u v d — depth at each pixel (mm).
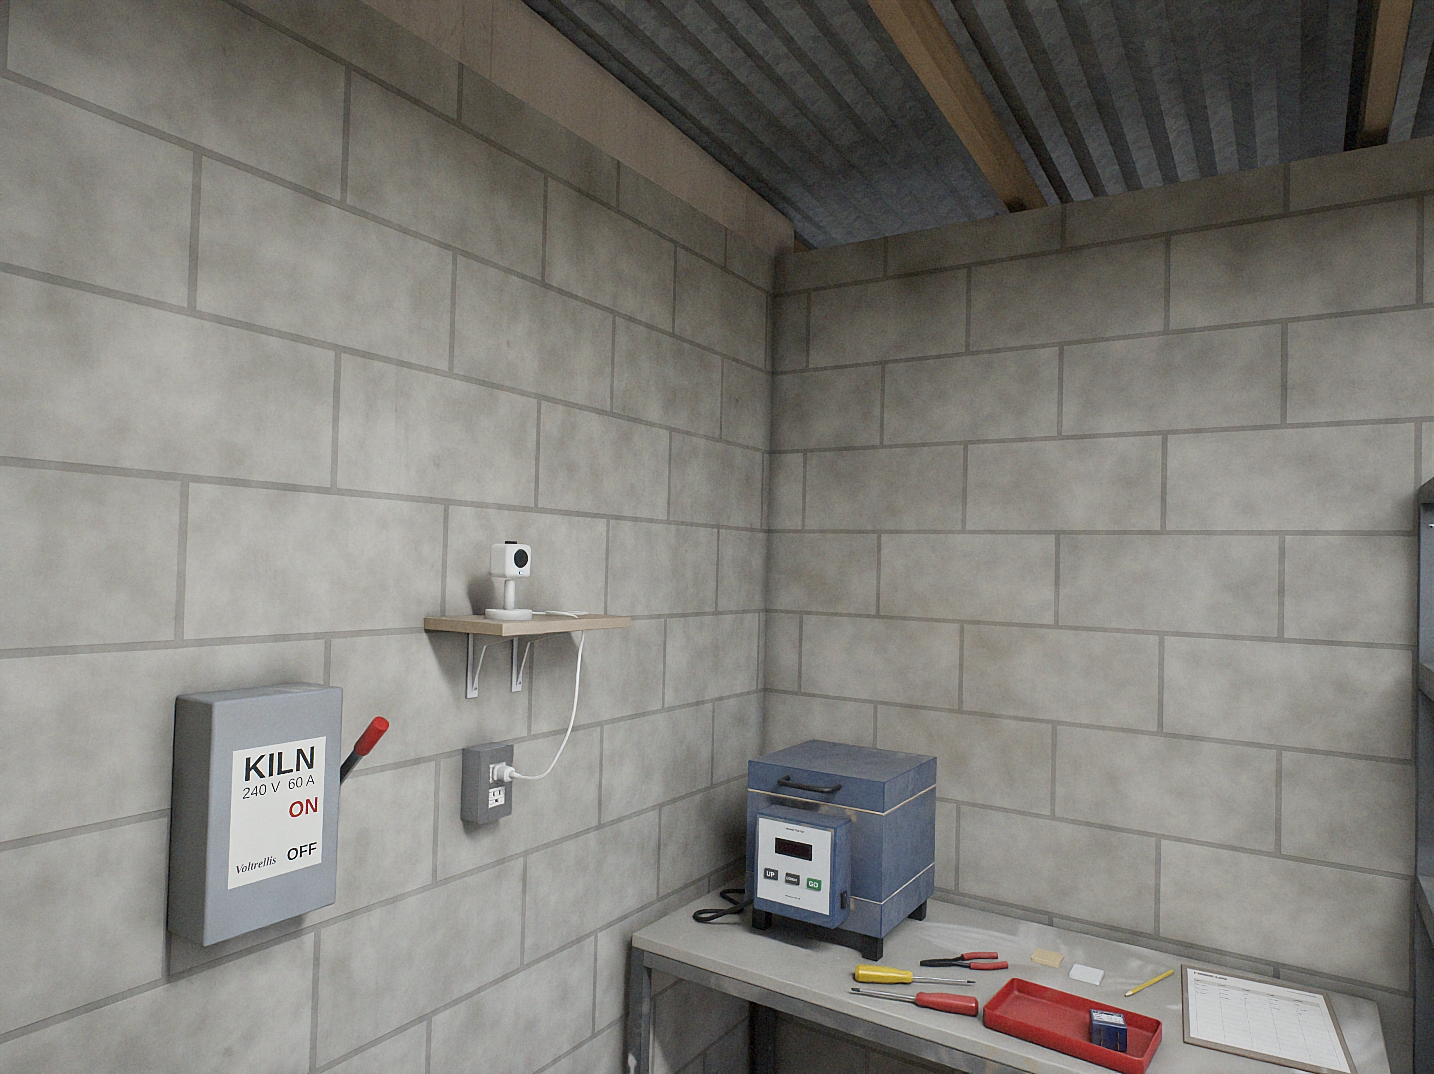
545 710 1620
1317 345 1674
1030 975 1651
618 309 1781
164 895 1076
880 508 2130
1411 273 1602
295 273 1208
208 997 1121
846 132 1950
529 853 1590
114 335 1024
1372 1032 1475
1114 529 1852
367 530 1306
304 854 1135
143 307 1050
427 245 1390
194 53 1095
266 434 1176
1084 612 1878
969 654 2005
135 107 1040
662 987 1930
